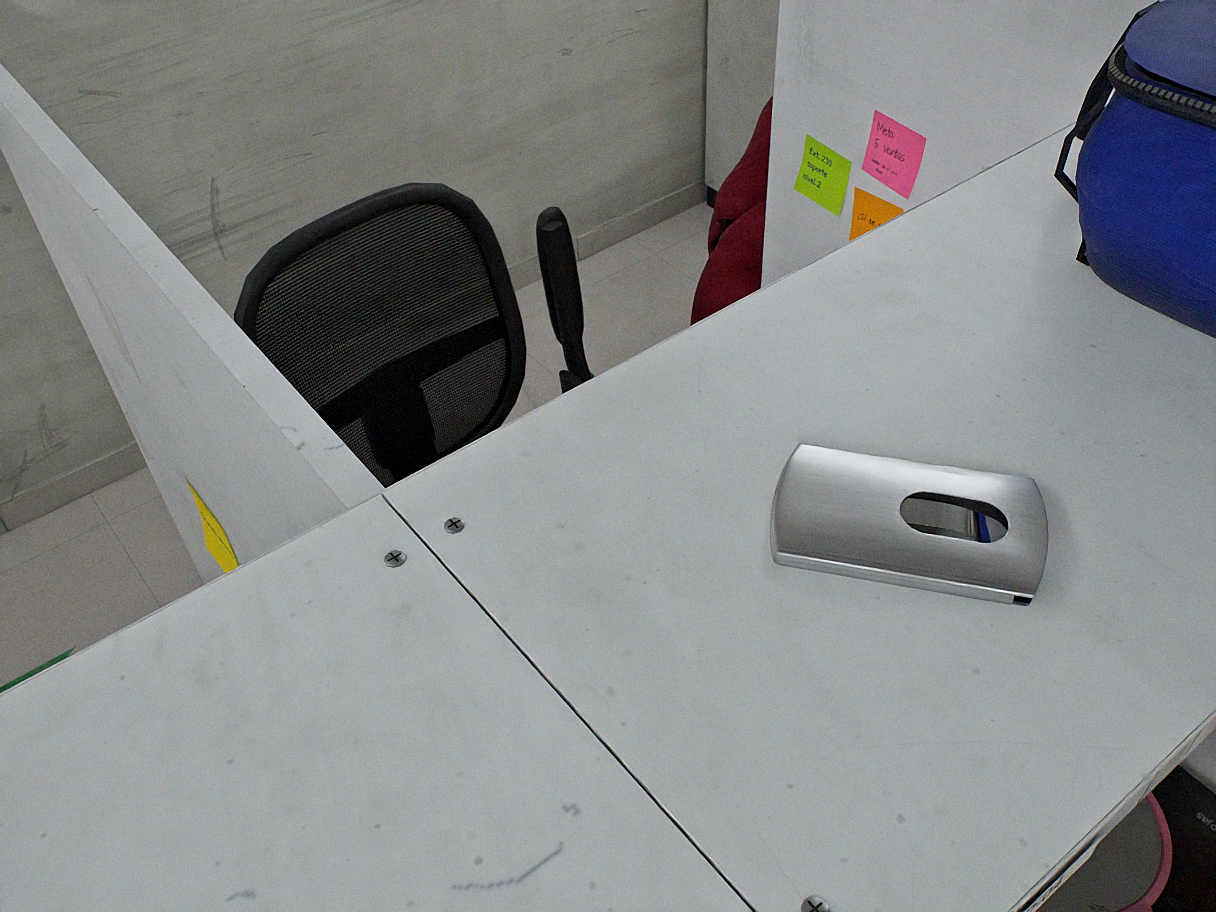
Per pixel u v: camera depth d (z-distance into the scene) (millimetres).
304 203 2474
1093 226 480
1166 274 463
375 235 1506
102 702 374
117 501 2502
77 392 2380
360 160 2503
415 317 1599
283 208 2448
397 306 1574
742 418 461
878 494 414
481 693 370
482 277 1636
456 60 2518
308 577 409
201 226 2351
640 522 422
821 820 333
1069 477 429
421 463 1714
